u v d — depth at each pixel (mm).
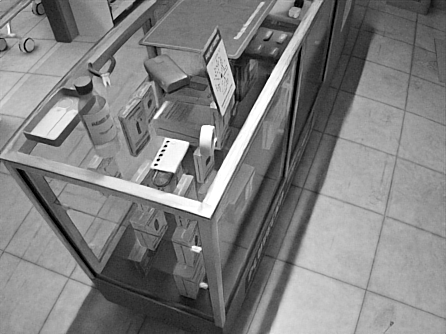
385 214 1734
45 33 2498
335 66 1985
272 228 1611
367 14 2454
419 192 1780
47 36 2476
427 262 1632
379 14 2460
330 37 1456
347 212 1743
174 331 1553
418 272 1614
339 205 1759
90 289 1638
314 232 1707
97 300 1617
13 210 1826
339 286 1602
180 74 781
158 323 1568
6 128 2076
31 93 2193
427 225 1706
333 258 1654
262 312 1571
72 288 1643
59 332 1567
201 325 1309
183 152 715
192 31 893
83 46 2370
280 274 1633
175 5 957
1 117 2123
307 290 1601
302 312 1564
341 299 1580
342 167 1847
